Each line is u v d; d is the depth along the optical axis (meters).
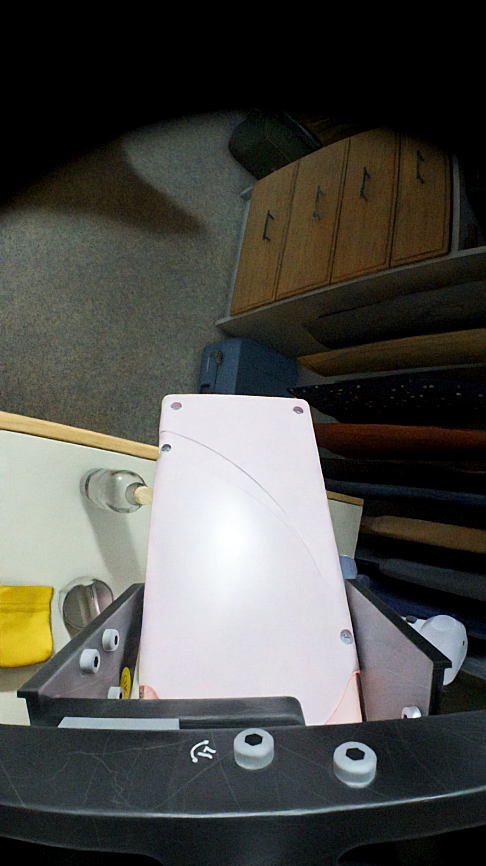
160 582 0.135
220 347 1.369
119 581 0.403
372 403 1.013
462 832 0.061
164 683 0.118
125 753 0.054
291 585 0.140
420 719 0.061
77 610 0.360
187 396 0.185
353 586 0.138
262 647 0.127
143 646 0.125
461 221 0.847
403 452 1.084
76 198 0.998
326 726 0.061
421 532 0.752
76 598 0.357
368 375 1.458
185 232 1.302
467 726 0.059
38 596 0.338
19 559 0.324
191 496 0.155
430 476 0.869
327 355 1.014
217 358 1.357
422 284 0.986
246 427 0.178
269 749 0.052
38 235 0.953
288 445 0.176
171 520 0.148
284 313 1.303
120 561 0.400
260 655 0.126
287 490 0.162
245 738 0.054
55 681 0.073
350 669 0.128
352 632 0.137
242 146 1.299
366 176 1.000
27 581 0.332
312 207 1.141
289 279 1.194
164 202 1.213
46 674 0.073
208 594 0.134
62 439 0.336
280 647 0.128
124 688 0.116
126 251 1.161
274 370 1.454
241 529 0.149
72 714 0.068
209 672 0.121
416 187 0.890
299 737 0.058
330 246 1.085
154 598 0.132
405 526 0.778
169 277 1.296
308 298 1.177
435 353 0.863
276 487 0.162
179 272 1.321
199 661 0.123
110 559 0.391
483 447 0.856
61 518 0.347
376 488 0.880
